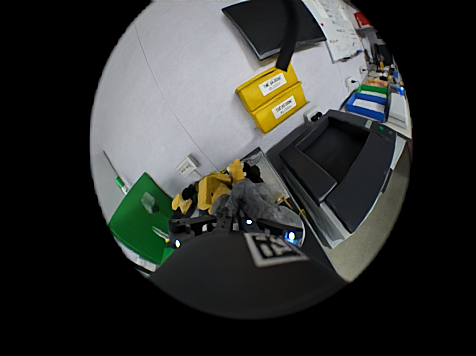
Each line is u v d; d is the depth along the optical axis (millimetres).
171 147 395
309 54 373
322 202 171
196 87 339
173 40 212
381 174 76
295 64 387
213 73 336
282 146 539
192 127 394
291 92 325
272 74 289
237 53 324
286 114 353
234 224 127
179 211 364
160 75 260
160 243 207
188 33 223
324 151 298
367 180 103
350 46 345
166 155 400
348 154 217
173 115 350
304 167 261
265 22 237
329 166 246
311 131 351
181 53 257
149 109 295
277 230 72
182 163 399
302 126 526
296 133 532
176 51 244
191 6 144
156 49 194
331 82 464
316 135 363
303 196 328
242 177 282
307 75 420
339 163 226
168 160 411
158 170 411
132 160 328
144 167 374
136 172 361
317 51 368
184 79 310
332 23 256
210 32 252
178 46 236
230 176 298
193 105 363
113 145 223
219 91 371
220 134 438
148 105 286
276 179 280
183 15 159
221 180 309
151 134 338
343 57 384
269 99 319
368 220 260
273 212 120
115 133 217
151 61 209
